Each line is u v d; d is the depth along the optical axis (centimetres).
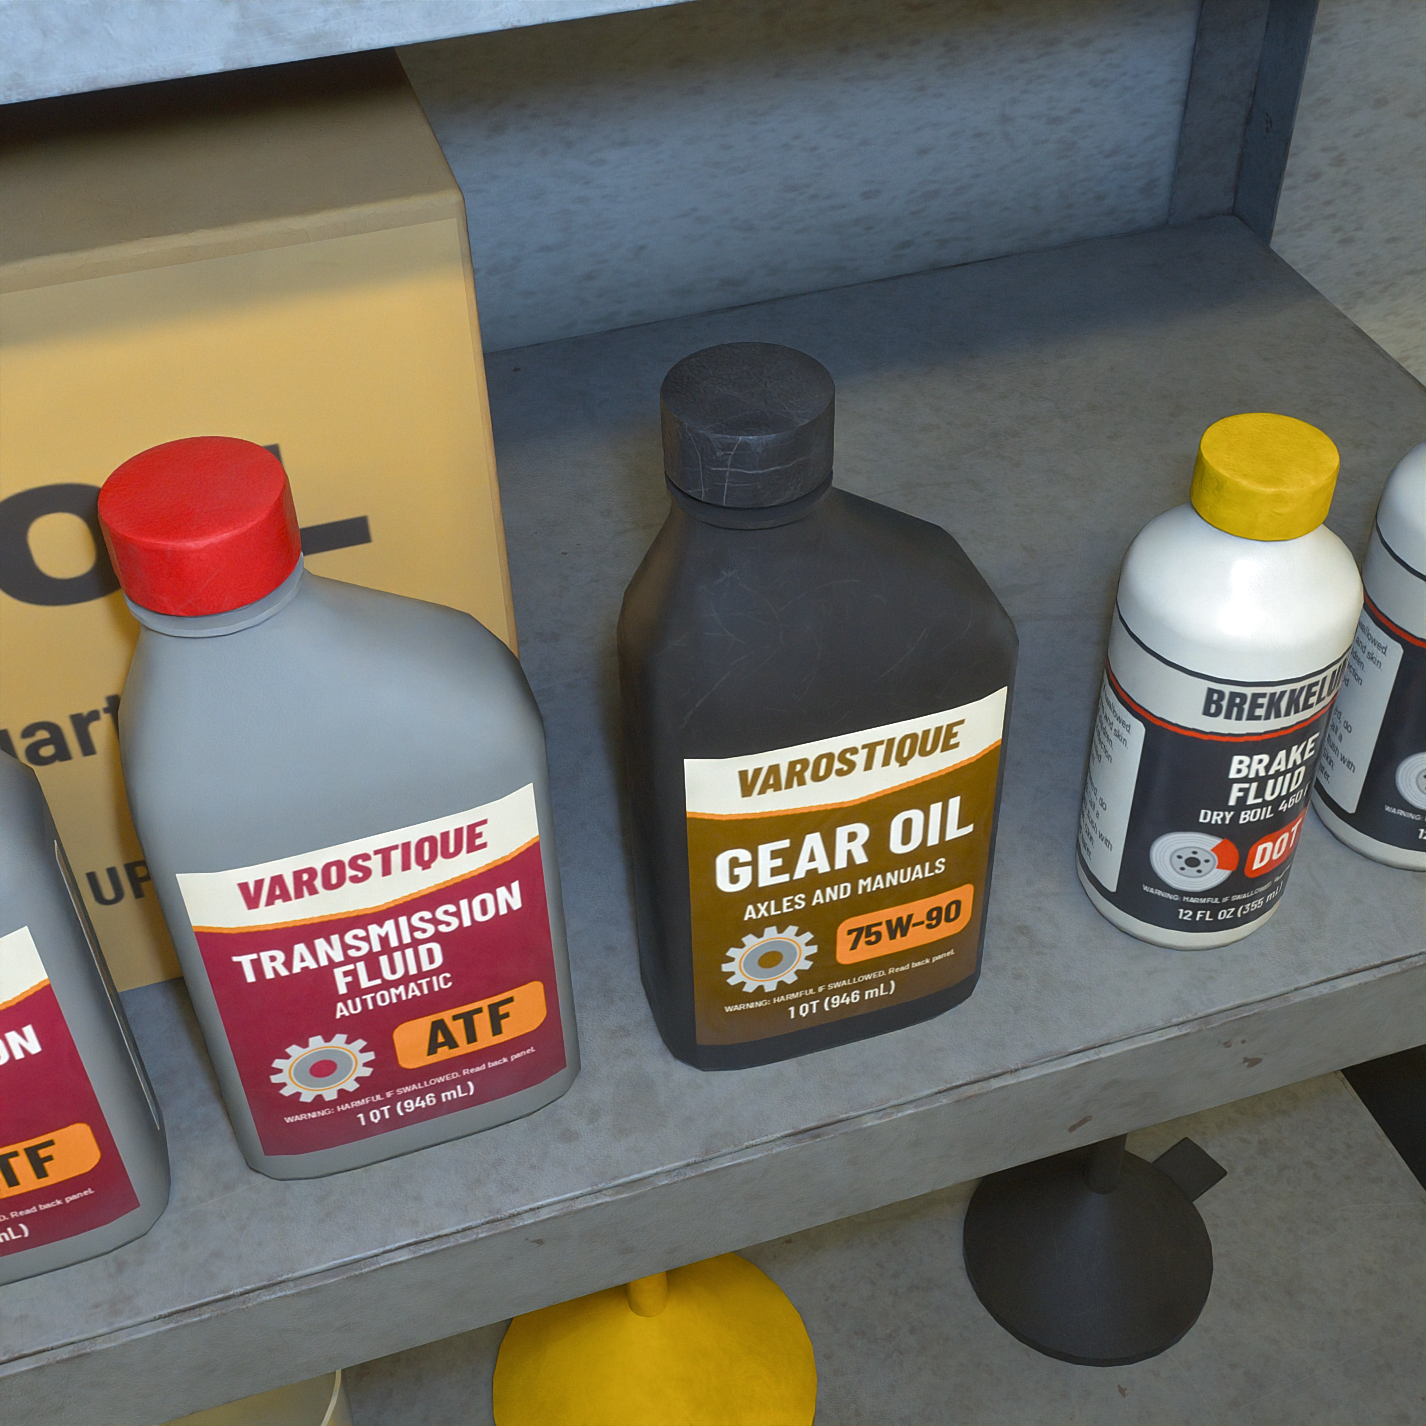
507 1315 53.6
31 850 42.0
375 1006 47.5
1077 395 79.8
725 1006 51.7
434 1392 87.8
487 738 43.5
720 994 51.3
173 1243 50.6
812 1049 54.1
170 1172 52.3
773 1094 53.8
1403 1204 94.0
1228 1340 88.9
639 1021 55.8
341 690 41.7
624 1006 56.2
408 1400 87.5
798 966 51.3
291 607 40.8
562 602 70.3
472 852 45.2
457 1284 51.8
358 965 46.3
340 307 44.4
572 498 75.1
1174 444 77.0
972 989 55.3
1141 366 81.3
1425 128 92.3
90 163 44.9
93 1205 48.4
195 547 38.1
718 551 42.8
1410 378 80.3
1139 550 50.9
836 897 49.8
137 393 44.2
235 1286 49.6
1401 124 91.7
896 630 44.6
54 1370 48.6
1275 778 51.9
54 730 49.8
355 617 42.5
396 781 43.0
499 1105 51.9
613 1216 52.0
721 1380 82.7
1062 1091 55.1
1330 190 93.0
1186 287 86.1
